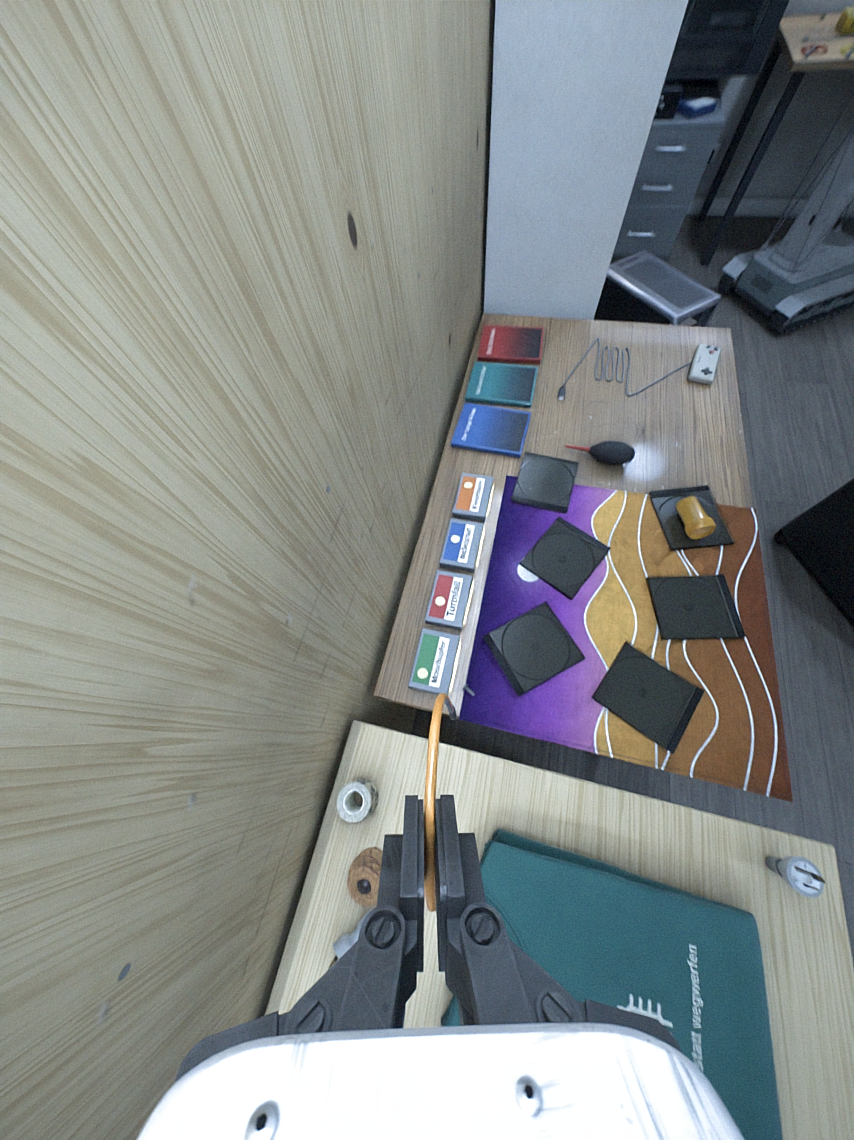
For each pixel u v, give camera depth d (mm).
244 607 310
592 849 518
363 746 596
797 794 1175
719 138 2255
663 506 798
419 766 578
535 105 776
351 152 343
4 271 140
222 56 207
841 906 474
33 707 174
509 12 686
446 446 919
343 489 451
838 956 456
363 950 95
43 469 162
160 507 219
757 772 590
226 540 276
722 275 2142
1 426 146
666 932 450
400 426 616
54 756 187
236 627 304
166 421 213
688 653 672
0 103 131
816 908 475
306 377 337
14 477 153
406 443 664
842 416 1766
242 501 285
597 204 889
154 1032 295
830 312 2045
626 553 762
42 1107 214
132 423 195
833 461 1667
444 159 593
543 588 745
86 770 204
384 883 117
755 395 1860
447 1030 71
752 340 2021
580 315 1114
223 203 224
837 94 2029
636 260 1635
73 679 189
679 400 922
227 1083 64
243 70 221
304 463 359
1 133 133
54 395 161
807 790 1177
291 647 397
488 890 482
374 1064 66
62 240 154
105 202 166
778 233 2404
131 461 198
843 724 1244
